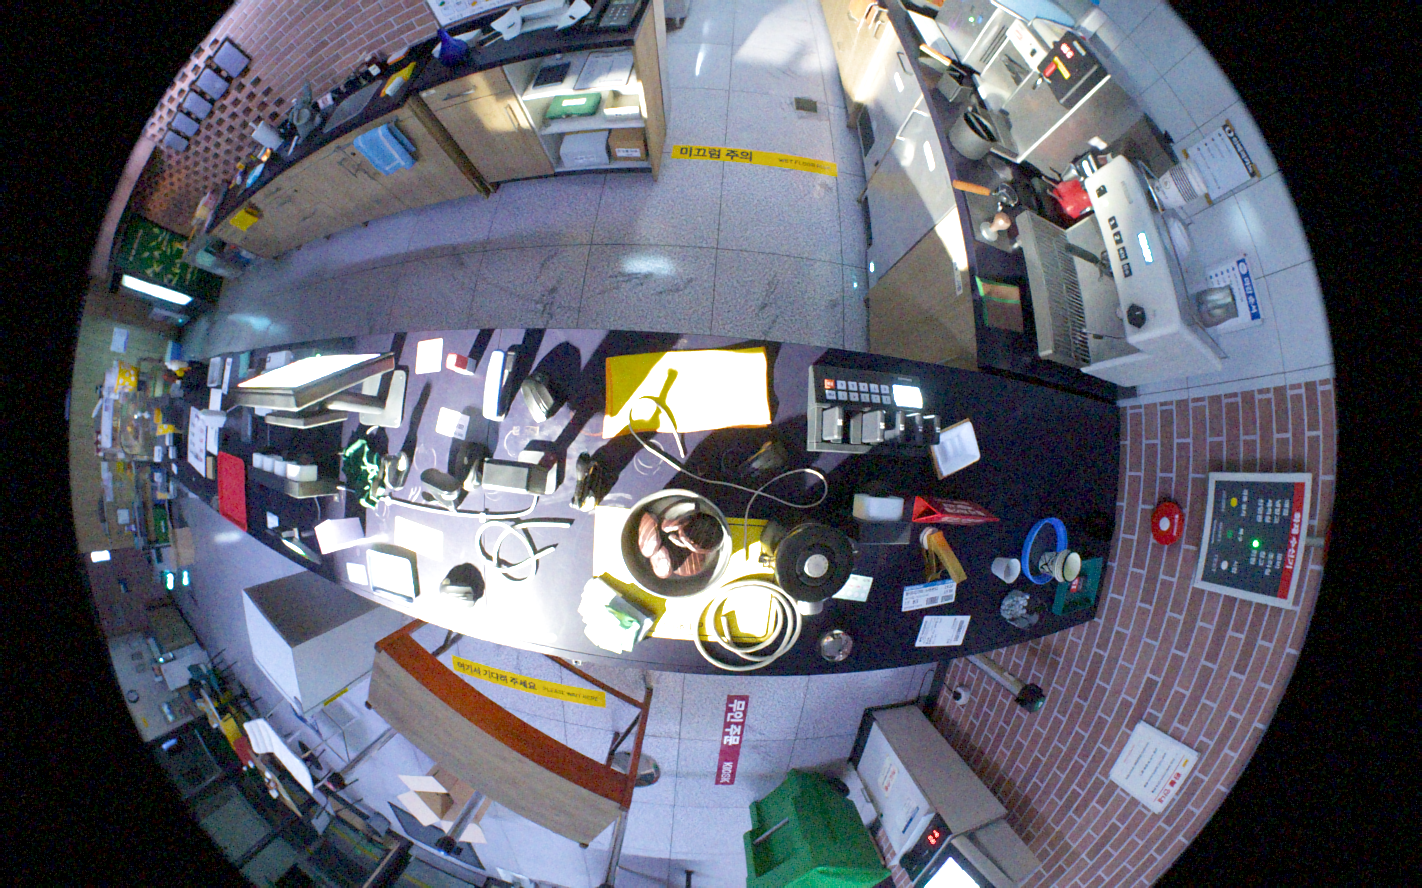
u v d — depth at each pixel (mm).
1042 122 594
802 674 745
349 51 597
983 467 762
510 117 1116
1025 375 780
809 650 747
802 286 1689
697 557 699
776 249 1695
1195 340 305
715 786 1595
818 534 569
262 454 630
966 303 876
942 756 1131
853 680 1623
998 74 715
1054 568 668
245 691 1460
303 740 1538
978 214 781
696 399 760
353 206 1415
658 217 1698
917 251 1128
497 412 724
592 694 1615
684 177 1708
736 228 1698
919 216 1103
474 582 748
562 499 756
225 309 1687
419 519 752
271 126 727
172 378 566
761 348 759
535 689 1613
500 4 719
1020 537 757
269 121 655
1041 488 761
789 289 1688
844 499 759
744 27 1768
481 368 765
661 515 705
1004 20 474
